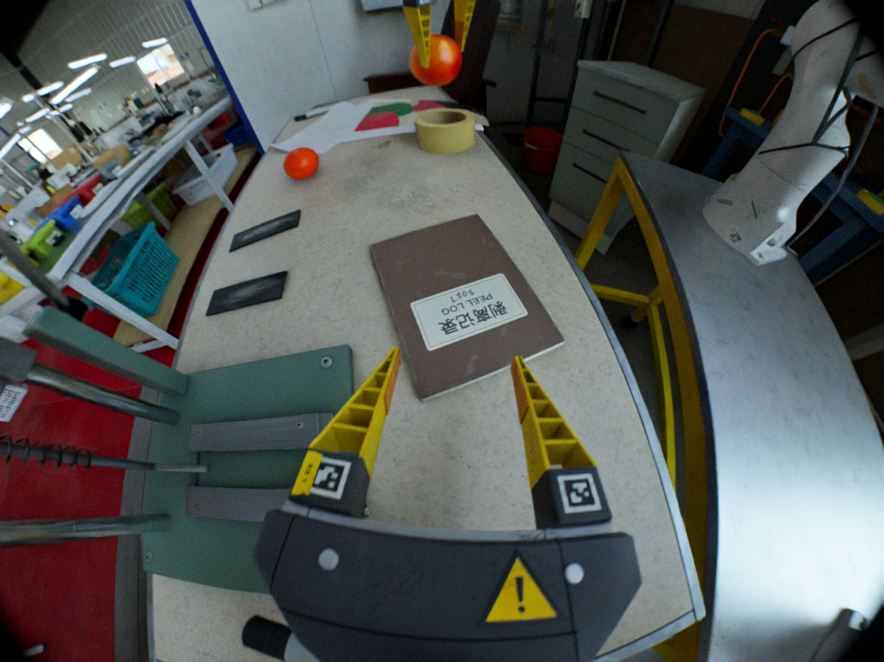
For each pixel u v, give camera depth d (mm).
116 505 731
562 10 1214
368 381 133
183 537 140
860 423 147
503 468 178
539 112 2015
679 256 310
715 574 130
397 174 371
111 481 787
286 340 243
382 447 192
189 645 103
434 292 245
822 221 546
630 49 1173
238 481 167
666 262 329
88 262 1951
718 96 734
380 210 327
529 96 1746
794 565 108
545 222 298
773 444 171
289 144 506
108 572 568
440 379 206
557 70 1651
